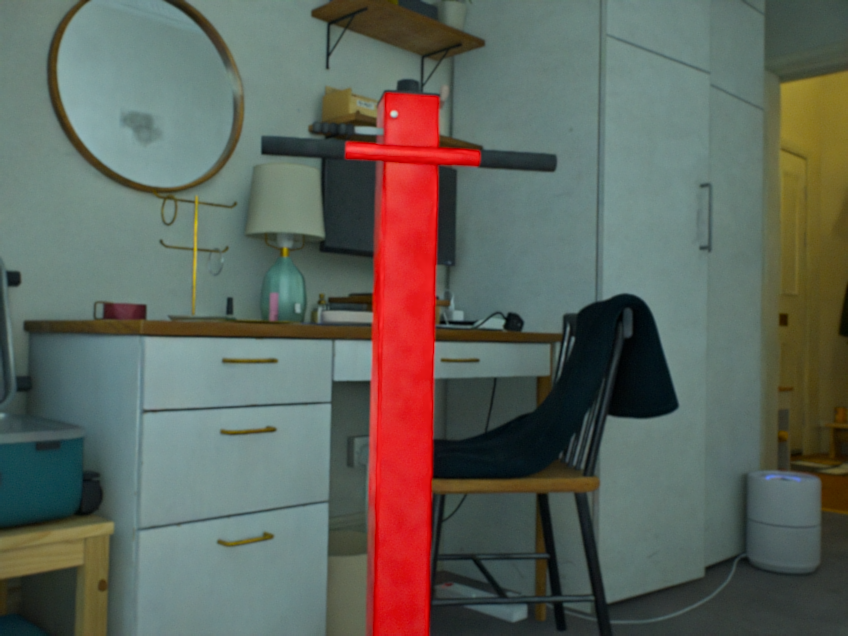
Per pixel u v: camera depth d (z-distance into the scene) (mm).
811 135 5738
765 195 3836
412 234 927
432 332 929
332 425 2365
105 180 1910
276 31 2238
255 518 1538
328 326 1645
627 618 2215
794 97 5538
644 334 1737
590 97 2303
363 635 1784
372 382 965
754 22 2923
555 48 2394
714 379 2705
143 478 1387
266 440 1556
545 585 2183
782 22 3930
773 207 3872
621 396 1840
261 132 2204
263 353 1552
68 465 1328
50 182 1824
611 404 1904
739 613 2275
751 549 2738
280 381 1578
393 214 923
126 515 1414
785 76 3925
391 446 917
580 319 1955
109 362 1481
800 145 5605
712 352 2696
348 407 2406
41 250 1810
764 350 3817
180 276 2039
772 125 3869
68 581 1576
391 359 919
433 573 1673
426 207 930
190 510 1447
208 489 1471
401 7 2277
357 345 1711
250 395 1532
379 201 945
